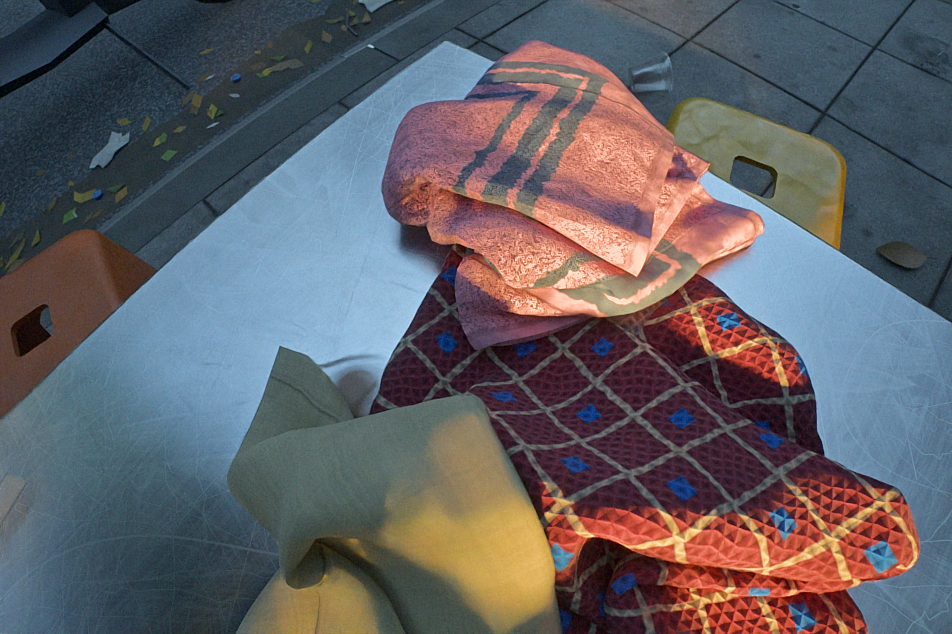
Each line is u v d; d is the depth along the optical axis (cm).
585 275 23.3
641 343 23.7
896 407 23.1
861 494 16.3
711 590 17.8
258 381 26.3
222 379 26.5
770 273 27.3
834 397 23.7
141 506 23.5
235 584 21.7
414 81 36.5
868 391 23.7
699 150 60.6
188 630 20.8
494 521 15.7
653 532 15.7
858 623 16.5
